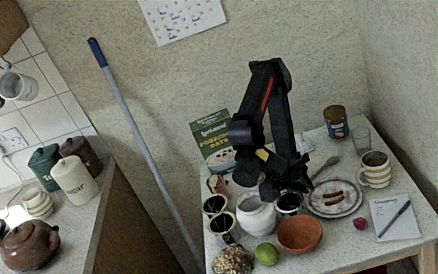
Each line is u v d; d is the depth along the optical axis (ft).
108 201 4.521
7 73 3.706
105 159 4.970
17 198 4.923
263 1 4.179
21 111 4.615
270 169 3.257
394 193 3.771
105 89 4.575
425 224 3.394
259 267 3.617
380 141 4.390
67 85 4.494
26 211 4.624
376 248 3.377
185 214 5.681
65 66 4.397
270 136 5.081
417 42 3.028
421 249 3.479
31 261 3.572
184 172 5.286
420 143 3.686
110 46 4.315
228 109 4.829
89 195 4.352
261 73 3.478
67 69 4.417
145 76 4.526
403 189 3.772
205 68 4.526
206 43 4.373
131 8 4.120
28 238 3.619
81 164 4.282
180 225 5.128
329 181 4.114
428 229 3.346
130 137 4.939
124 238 4.606
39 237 3.642
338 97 4.852
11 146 4.818
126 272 4.371
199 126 4.470
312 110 4.923
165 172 5.263
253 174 3.067
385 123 4.587
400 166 4.010
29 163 4.569
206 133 4.476
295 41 4.436
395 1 3.169
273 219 3.754
